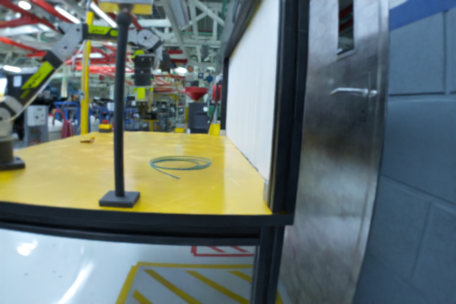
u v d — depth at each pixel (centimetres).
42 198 41.9
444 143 42.7
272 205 43.7
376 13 65.3
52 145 102.7
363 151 74.6
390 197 58.8
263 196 51.1
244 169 77.9
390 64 59.0
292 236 134.4
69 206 40.0
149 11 40.9
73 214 40.1
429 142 46.7
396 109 57.5
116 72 40.5
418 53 48.8
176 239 43.8
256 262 47.5
